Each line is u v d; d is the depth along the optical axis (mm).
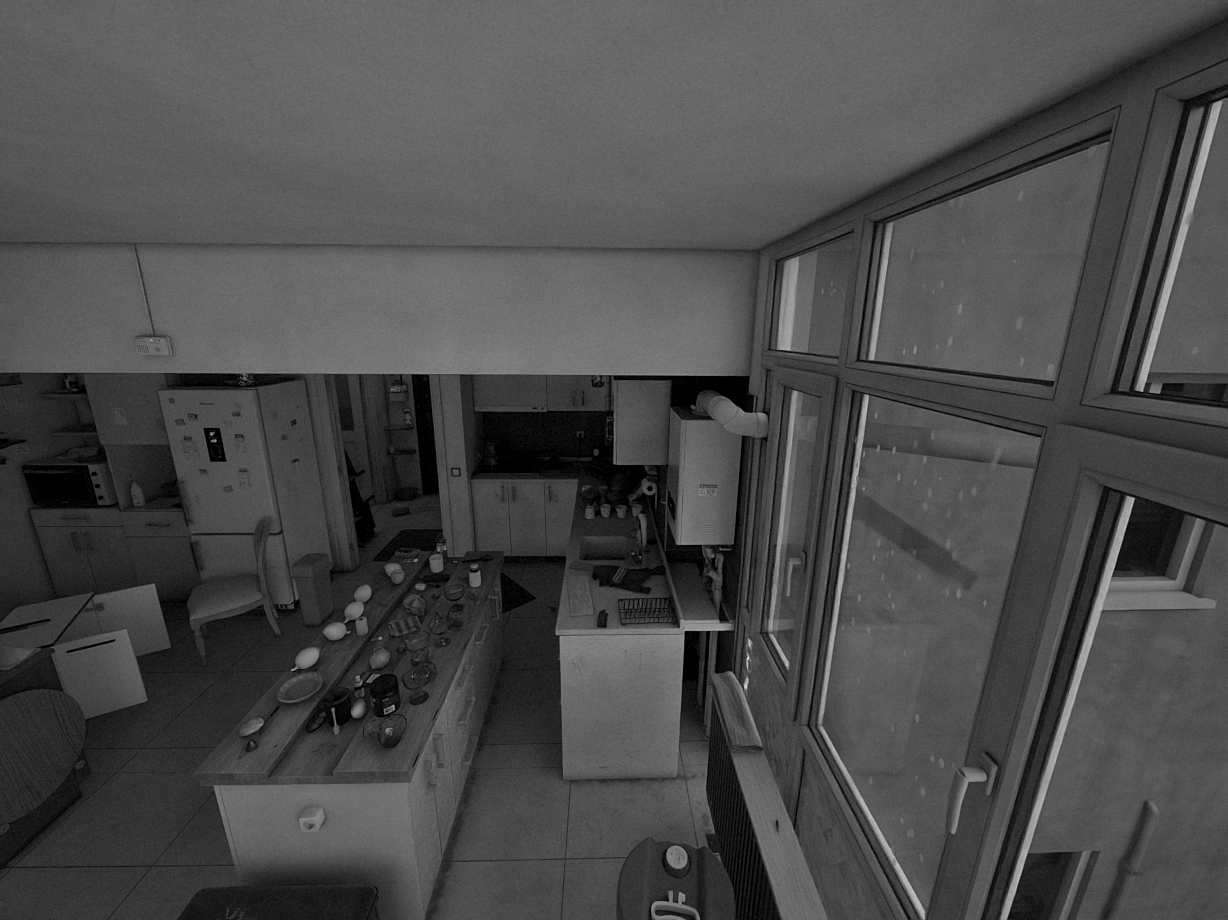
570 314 2048
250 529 3605
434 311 2029
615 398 2704
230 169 1015
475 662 2510
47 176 1061
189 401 3354
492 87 664
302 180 1090
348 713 1786
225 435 3421
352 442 5904
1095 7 484
